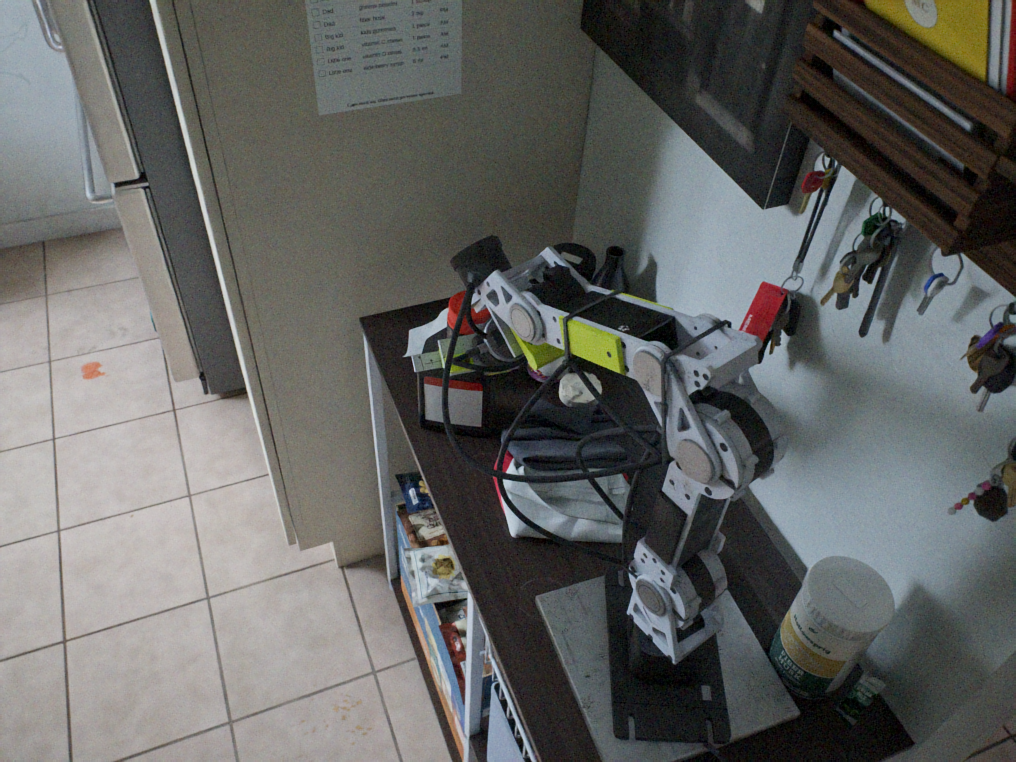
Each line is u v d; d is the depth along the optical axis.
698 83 1.044
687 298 1.261
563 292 0.874
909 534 0.938
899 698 1.022
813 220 0.923
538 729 0.965
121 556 2.042
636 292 1.409
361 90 1.237
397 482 1.905
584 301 0.851
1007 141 0.614
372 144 1.305
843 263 0.851
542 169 1.459
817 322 0.997
